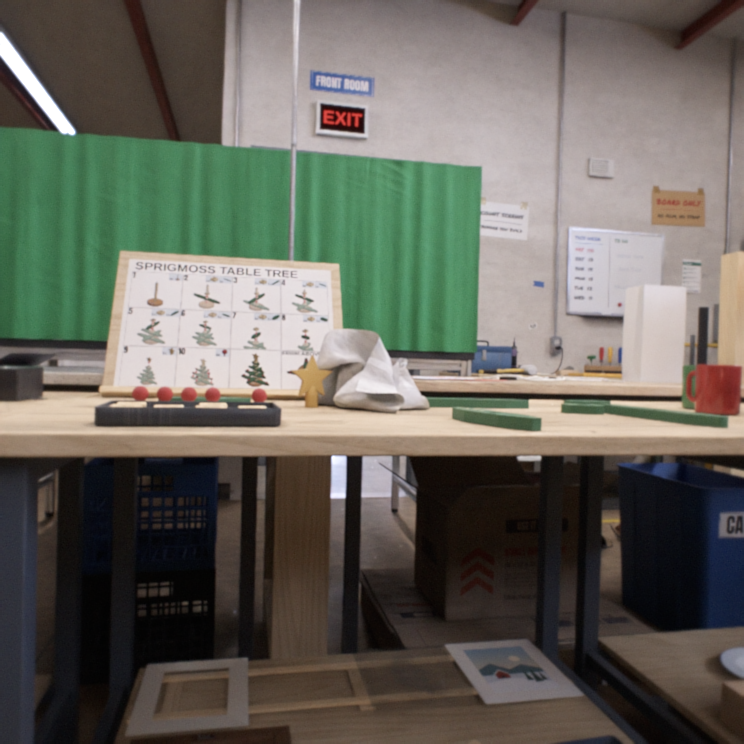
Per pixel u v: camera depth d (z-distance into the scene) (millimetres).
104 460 1839
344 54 3887
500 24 4092
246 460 1444
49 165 2081
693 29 4243
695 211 4406
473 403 1152
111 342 1218
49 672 1664
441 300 2303
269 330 1297
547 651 1471
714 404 1136
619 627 1749
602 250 4258
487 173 4092
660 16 4190
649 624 2090
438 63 4011
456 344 2320
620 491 2261
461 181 2314
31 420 721
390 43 3945
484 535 1777
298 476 1459
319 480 1470
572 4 4081
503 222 4119
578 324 4245
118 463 1270
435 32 4004
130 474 1275
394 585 2035
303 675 1306
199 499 3782
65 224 2087
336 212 2232
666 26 4309
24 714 645
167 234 2137
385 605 1863
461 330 2329
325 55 3864
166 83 5413
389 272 2276
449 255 2306
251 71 3775
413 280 2294
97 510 1610
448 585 1756
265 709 1152
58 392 1296
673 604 1989
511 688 1248
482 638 1654
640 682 1697
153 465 1637
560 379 1950
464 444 697
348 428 729
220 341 1264
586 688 1320
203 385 1214
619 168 4286
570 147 4209
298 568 1463
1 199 2062
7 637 633
